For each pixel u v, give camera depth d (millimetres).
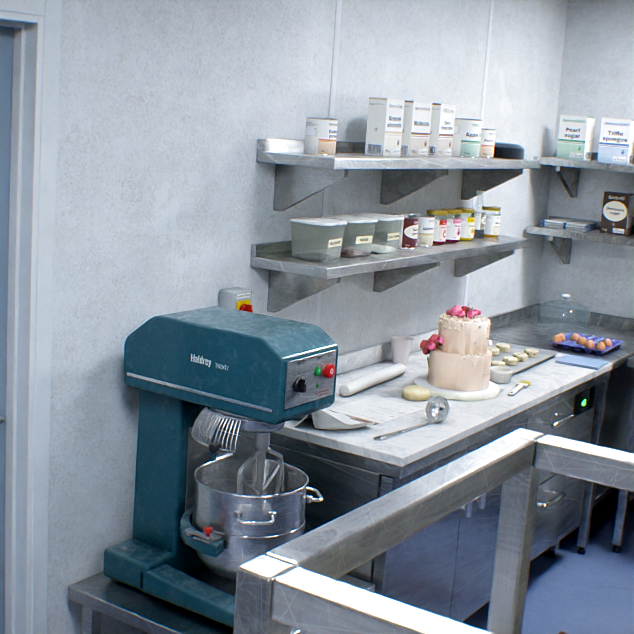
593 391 4588
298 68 3587
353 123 3918
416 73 4235
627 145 5097
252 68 3387
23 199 2755
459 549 3629
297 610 585
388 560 3206
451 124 4146
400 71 4132
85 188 2884
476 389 3841
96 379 3035
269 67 3458
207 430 2858
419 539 3359
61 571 3038
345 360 4081
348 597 576
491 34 4723
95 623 3063
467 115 4652
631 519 5299
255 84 3412
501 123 4947
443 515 767
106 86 2886
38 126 2710
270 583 595
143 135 3034
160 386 2964
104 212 2957
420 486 759
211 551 2832
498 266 5166
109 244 2993
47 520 2952
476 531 3725
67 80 2769
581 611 4240
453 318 3871
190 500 3086
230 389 2824
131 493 3235
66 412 2958
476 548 3750
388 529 700
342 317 4068
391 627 552
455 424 3487
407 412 3590
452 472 794
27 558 2915
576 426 4491
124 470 3193
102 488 3126
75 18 2756
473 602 3809
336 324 4040
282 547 637
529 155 5266
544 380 4178
